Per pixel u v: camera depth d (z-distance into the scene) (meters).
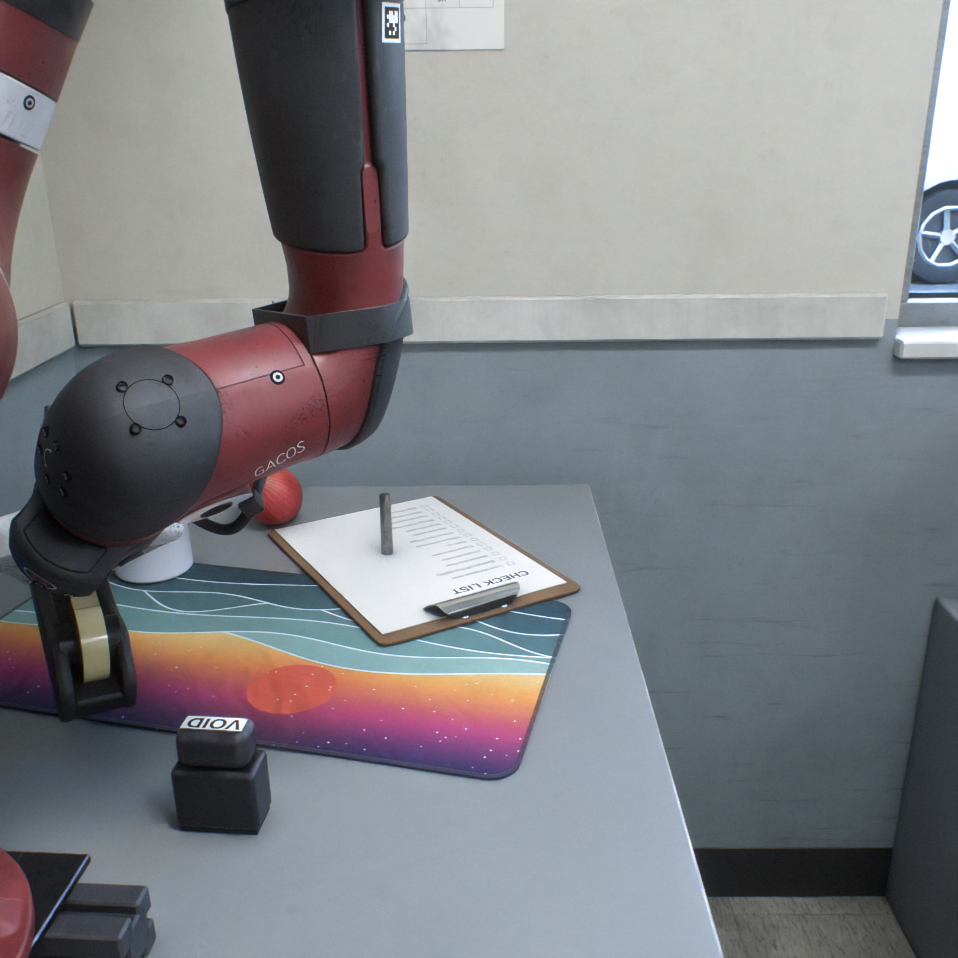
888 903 1.551
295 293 0.560
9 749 0.743
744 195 1.190
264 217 1.203
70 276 1.229
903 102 1.152
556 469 1.317
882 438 1.299
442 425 1.296
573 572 1.027
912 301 1.321
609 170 1.181
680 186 1.187
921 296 1.347
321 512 1.195
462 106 1.156
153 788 0.697
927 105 1.153
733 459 1.311
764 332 1.237
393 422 1.295
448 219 1.202
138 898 0.542
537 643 0.882
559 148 1.172
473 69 1.142
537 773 0.709
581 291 1.232
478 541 1.092
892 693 1.438
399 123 0.508
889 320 1.243
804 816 1.517
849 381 1.272
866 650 1.413
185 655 0.869
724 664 1.422
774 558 1.362
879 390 1.276
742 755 1.478
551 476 1.321
